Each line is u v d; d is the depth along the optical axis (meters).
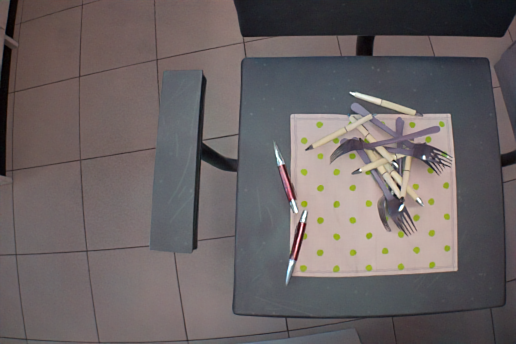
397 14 0.593
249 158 0.720
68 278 1.182
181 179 0.532
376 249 0.655
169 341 1.108
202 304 1.134
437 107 0.717
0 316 1.152
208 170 1.253
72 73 1.395
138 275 1.173
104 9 1.462
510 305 1.047
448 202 0.666
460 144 0.694
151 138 1.298
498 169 0.674
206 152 0.646
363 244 0.660
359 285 0.641
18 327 1.138
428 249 0.647
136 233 1.212
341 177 0.696
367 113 0.703
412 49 1.311
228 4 1.415
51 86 1.389
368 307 0.629
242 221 0.689
